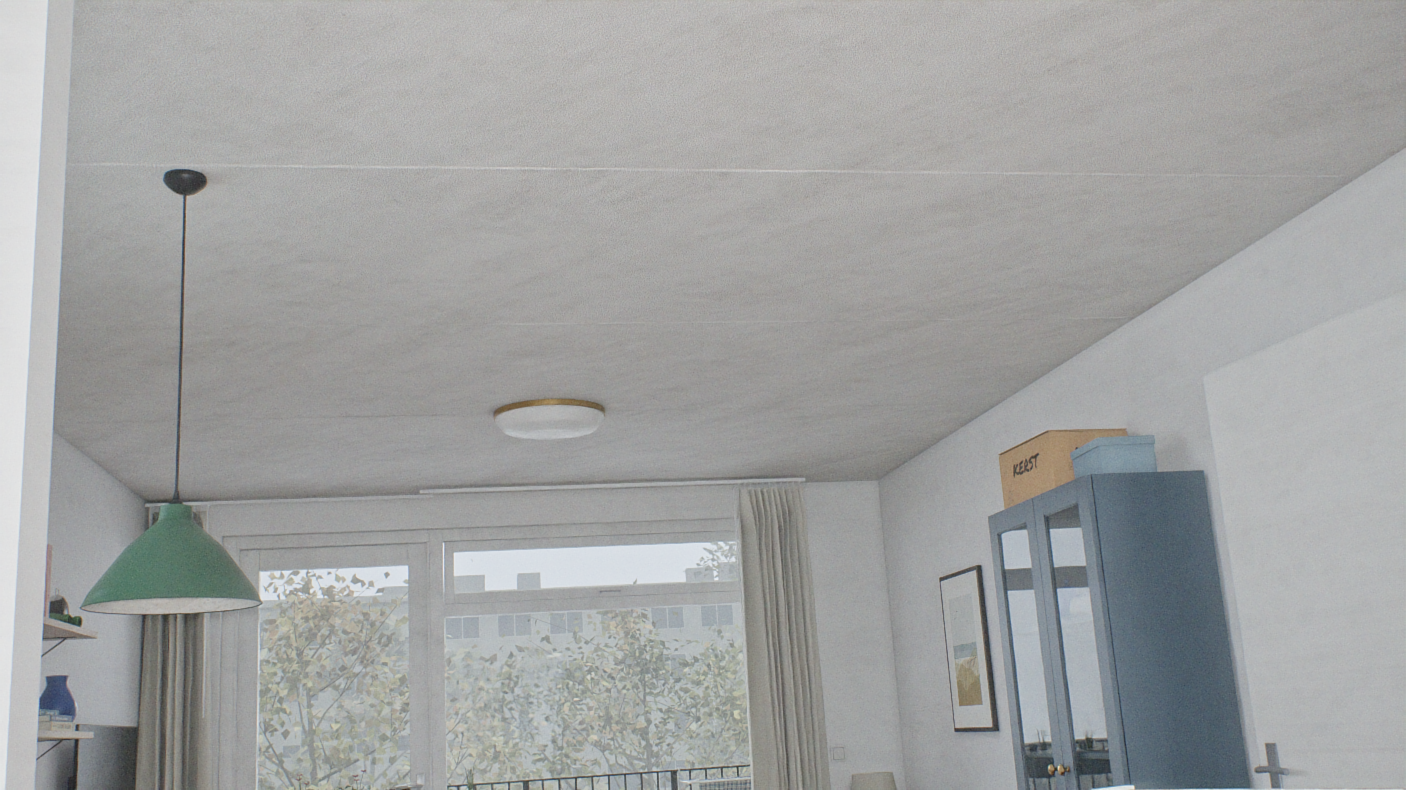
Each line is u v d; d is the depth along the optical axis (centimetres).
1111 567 403.2
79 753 514.7
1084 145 313.9
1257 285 388.8
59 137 161.0
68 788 516.4
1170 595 404.3
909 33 257.0
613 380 497.0
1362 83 290.7
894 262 386.8
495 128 285.8
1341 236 351.6
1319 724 342.8
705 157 307.1
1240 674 401.1
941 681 651.8
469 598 700.1
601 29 248.3
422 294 388.4
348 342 429.8
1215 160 327.6
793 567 699.5
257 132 280.7
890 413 580.9
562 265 371.8
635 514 717.7
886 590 730.8
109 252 341.4
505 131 287.5
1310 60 278.5
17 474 144.7
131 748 595.3
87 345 415.8
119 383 459.7
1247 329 394.1
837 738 707.7
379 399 502.9
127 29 238.1
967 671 611.3
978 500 600.8
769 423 585.3
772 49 259.7
